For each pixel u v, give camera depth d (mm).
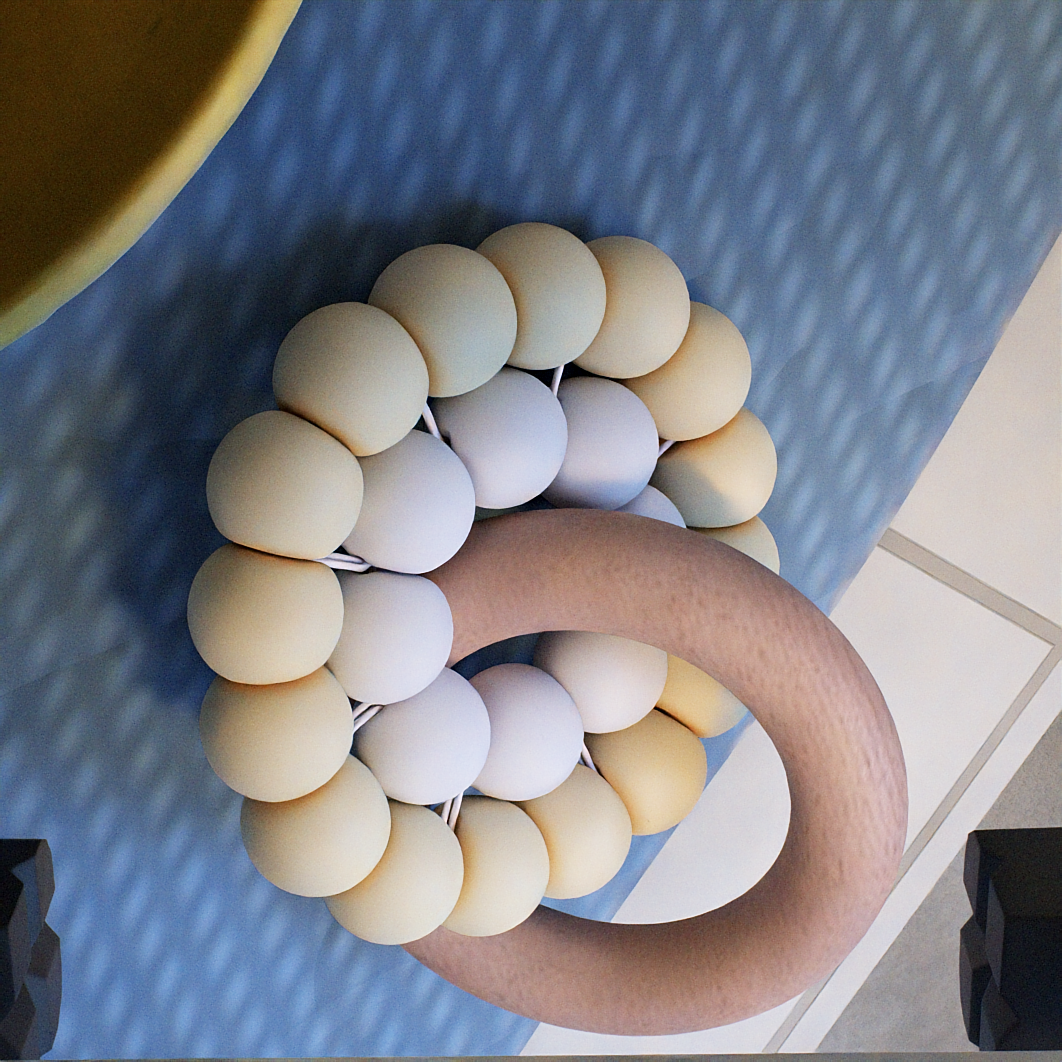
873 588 321
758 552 284
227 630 243
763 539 285
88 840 282
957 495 320
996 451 319
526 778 269
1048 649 341
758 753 325
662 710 287
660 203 278
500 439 257
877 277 296
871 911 276
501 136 265
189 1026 302
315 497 242
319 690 249
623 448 267
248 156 253
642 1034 291
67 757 276
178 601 273
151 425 262
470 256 253
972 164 294
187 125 169
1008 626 335
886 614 324
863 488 310
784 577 311
